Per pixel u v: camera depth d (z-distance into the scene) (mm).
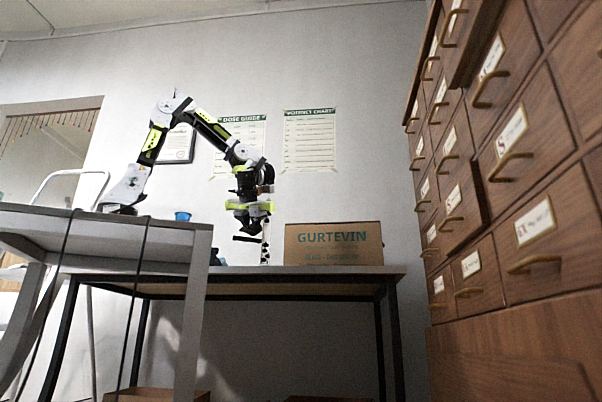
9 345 826
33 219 633
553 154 380
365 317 1531
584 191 332
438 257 855
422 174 990
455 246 692
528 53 422
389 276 1055
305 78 2107
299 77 2116
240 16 2395
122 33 2494
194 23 2430
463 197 639
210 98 2139
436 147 845
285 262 1269
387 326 1505
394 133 1879
